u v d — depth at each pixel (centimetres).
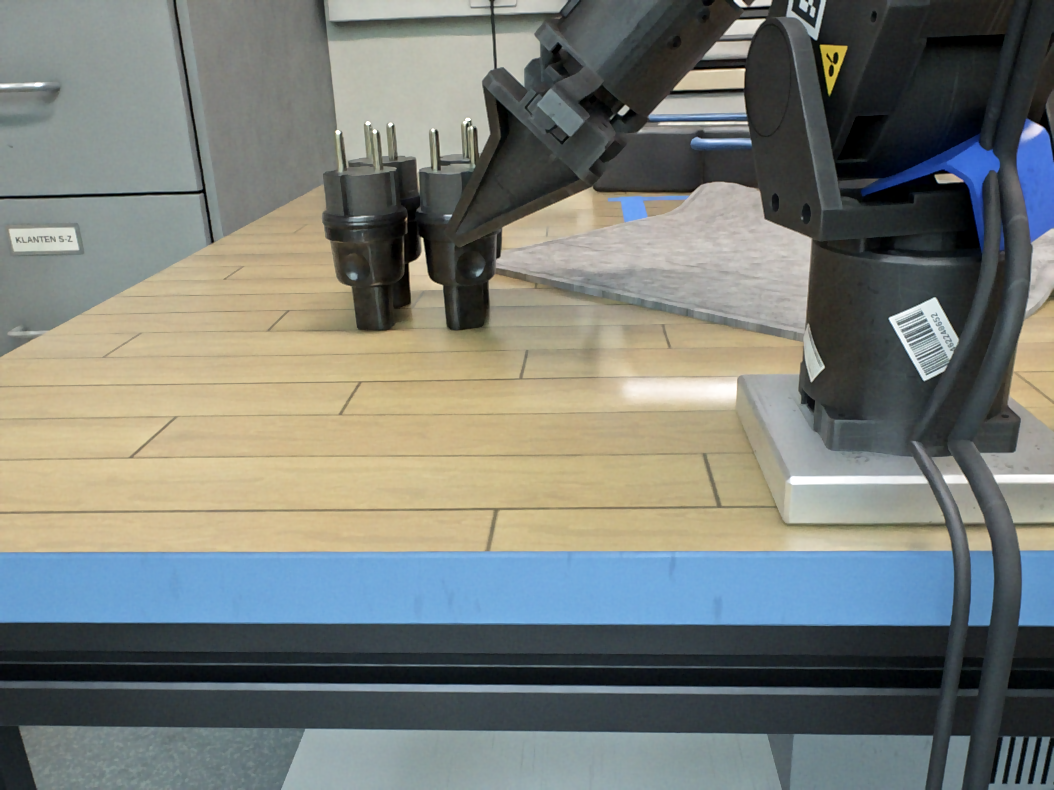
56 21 110.2
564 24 38.3
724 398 35.5
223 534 26.7
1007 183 23.7
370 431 33.6
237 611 26.5
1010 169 23.9
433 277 44.0
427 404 36.0
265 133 136.4
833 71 24.7
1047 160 24.7
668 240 62.0
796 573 25.0
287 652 28.2
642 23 36.4
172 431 34.3
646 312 47.2
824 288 26.8
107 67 111.8
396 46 169.1
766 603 25.4
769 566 25.0
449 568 25.6
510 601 25.9
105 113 113.8
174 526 27.3
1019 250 22.8
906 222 24.8
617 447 31.5
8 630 28.5
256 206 132.5
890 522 25.6
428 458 31.2
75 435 34.3
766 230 63.7
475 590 25.8
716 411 34.3
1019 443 27.0
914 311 24.9
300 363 41.4
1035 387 35.4
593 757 82.0
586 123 35.5
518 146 39.2
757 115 27.6
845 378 26.7
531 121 33.3
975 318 22.8
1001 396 26.4
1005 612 21.4
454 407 35.6
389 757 82.9
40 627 28.3
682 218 69.6
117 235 119.3
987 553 24.5
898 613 25.3
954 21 22.7
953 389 25.6
